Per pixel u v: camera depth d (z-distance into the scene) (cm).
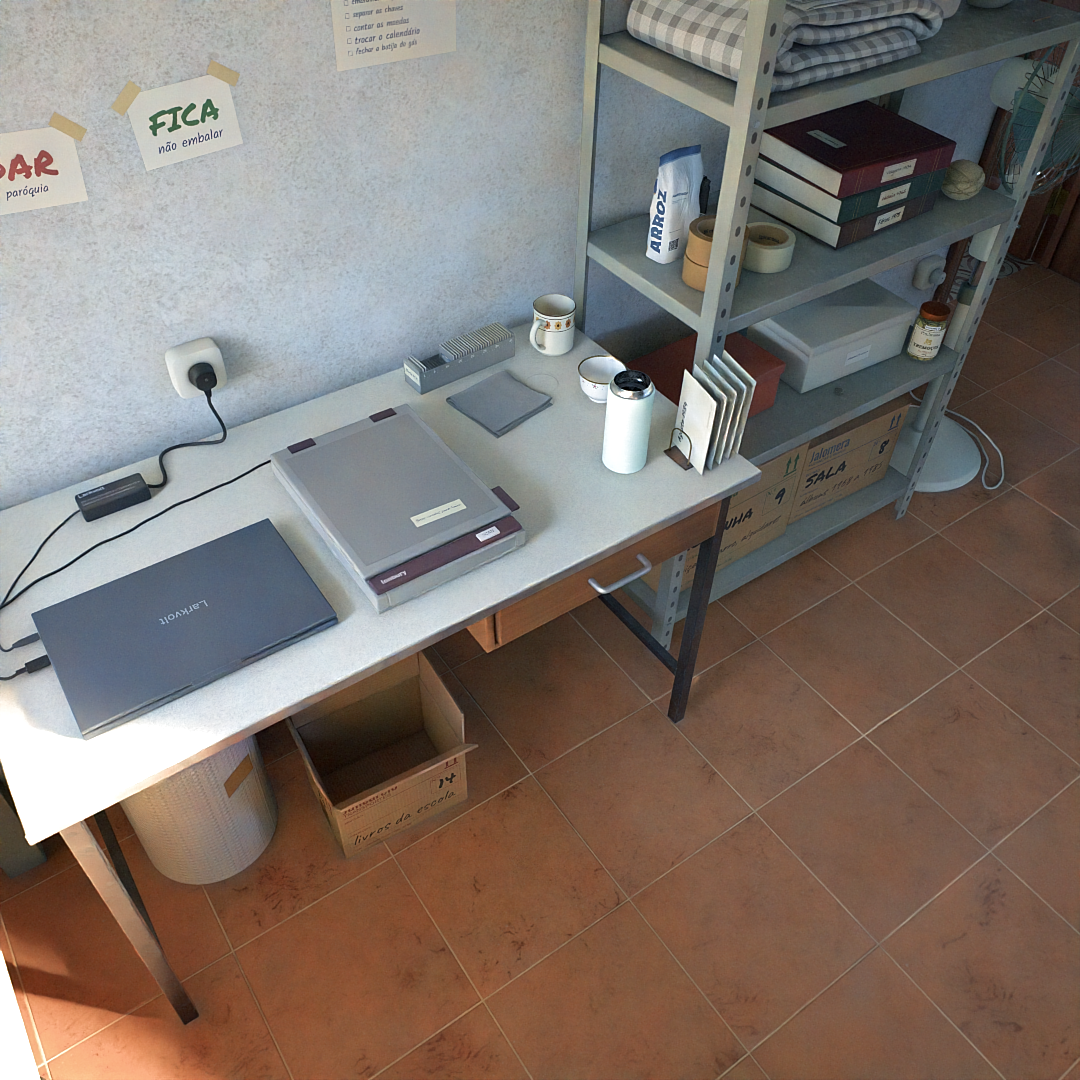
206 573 142.2
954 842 197.1
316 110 148.6
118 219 141.1
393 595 139.0
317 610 137.5
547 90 170.5
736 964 178.7
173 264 149.9
